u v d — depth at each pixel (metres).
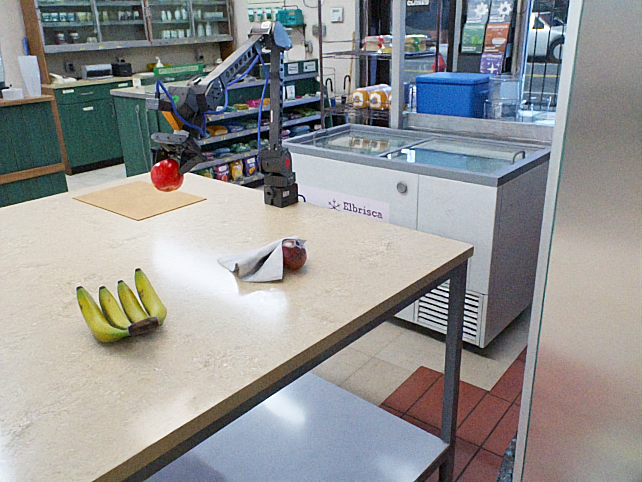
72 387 1.008
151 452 0.872
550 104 5.211
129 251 1.589
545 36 16.834
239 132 5.012
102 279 1.423
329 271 1.425
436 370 2.519
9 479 0.812
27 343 1.151
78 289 1.196
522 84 5.191
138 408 0.948
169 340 1.143
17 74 5.604
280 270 1.374
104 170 6.054
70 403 0.967
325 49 6.393
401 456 1.724
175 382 1.011
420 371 2.498
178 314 1.242
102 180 5.679
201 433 0.956
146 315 1.185
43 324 1.221
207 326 1.190
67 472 0.820
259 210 1.888
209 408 0.943
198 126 1.395
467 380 2.445
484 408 2.257
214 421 0.972
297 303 1.272
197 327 1.188
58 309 1.282
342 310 1.236
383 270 1.420
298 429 1.848
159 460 0.901
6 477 0.816
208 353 1.095
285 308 1.252
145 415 0.930
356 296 1.295
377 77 6.188
